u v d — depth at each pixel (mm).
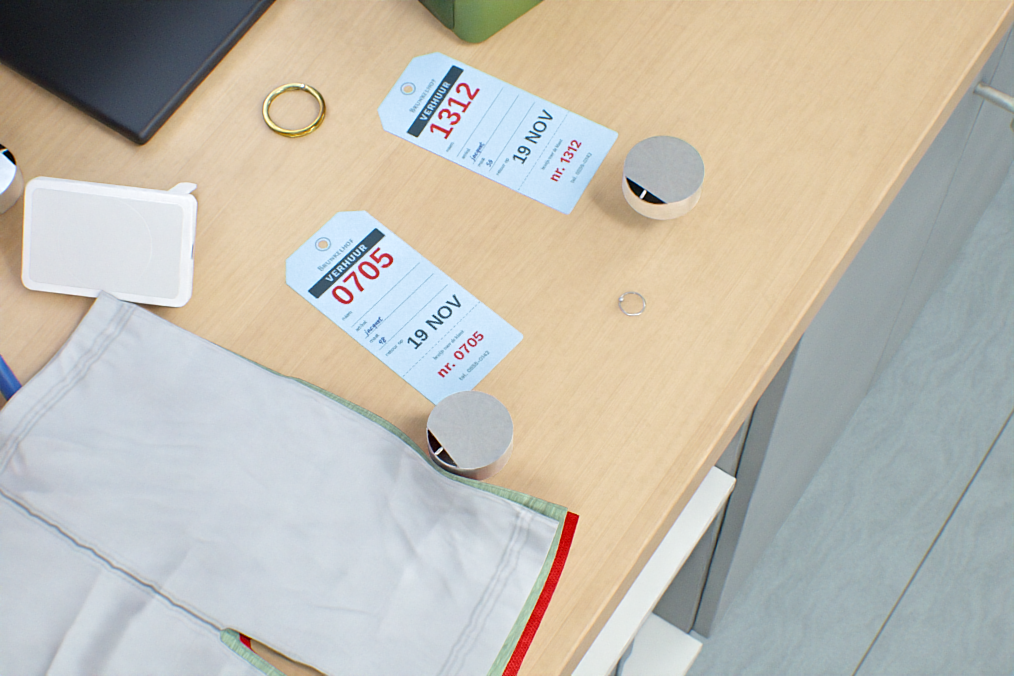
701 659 1849
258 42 1070
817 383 1414
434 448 916
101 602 907
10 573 914
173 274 978
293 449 946
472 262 1003
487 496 915
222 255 1006
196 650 895
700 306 990
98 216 974
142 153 1036
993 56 1306
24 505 928
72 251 980
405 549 921
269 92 1055
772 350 978
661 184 982
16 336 984
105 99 1036
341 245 1008
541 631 909
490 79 1057
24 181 1029
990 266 2051
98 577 913
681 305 990
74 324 988
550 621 911
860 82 1055
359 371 974
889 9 1078
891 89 1053
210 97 1053
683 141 994
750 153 1034
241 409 957
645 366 974
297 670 896
